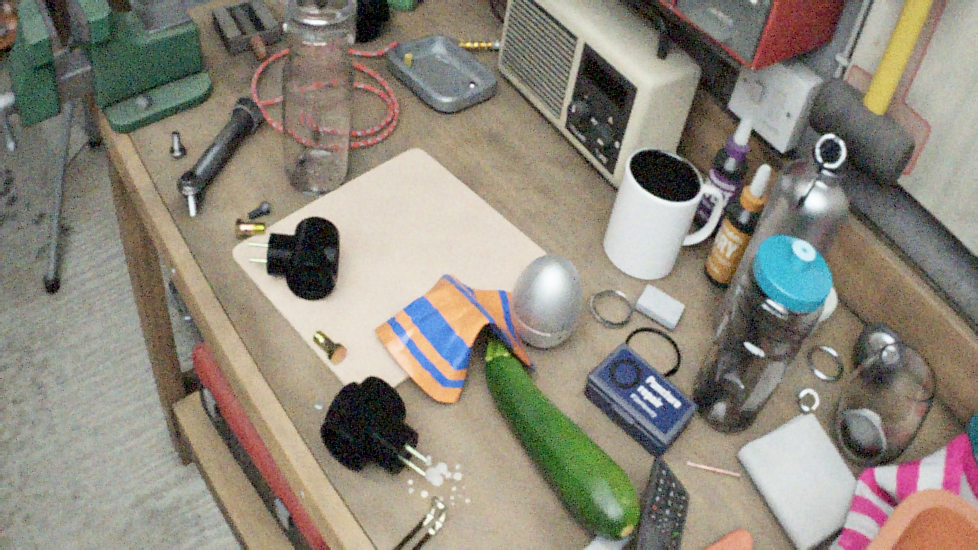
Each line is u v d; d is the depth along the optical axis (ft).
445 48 3.389
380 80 3.194
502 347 2.301
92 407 5.273
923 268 2.523
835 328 2.698
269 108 3.001
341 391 2.039
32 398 5.199
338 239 2.370
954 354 2.432
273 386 2.193
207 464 4.446
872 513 2.049
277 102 3.022
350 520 1.969
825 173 2.083
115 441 5.140
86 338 5.649
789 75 2.605
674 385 2.312
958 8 1.975
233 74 3.118
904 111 2.266
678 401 2.271
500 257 2.643
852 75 2.382
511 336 2.398
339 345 2.235
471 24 3.627
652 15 2.685
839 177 2.085
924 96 2.185
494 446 2.186
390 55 3.229
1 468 4.770
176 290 6.085
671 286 2.702
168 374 4.490
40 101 2.565
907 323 2.569
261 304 2.376
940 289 2.486
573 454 2.022
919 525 1.688
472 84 3.244
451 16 3.650
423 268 2.558
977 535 1.619
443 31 3.548
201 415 4.655
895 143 2.127
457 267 2.584
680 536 2.033
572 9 2.867
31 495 4.706
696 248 2.851
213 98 2.997
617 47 2.734
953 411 2.494
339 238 2.398
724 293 2.722
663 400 2.266
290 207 2.665
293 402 2.171
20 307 5.701
